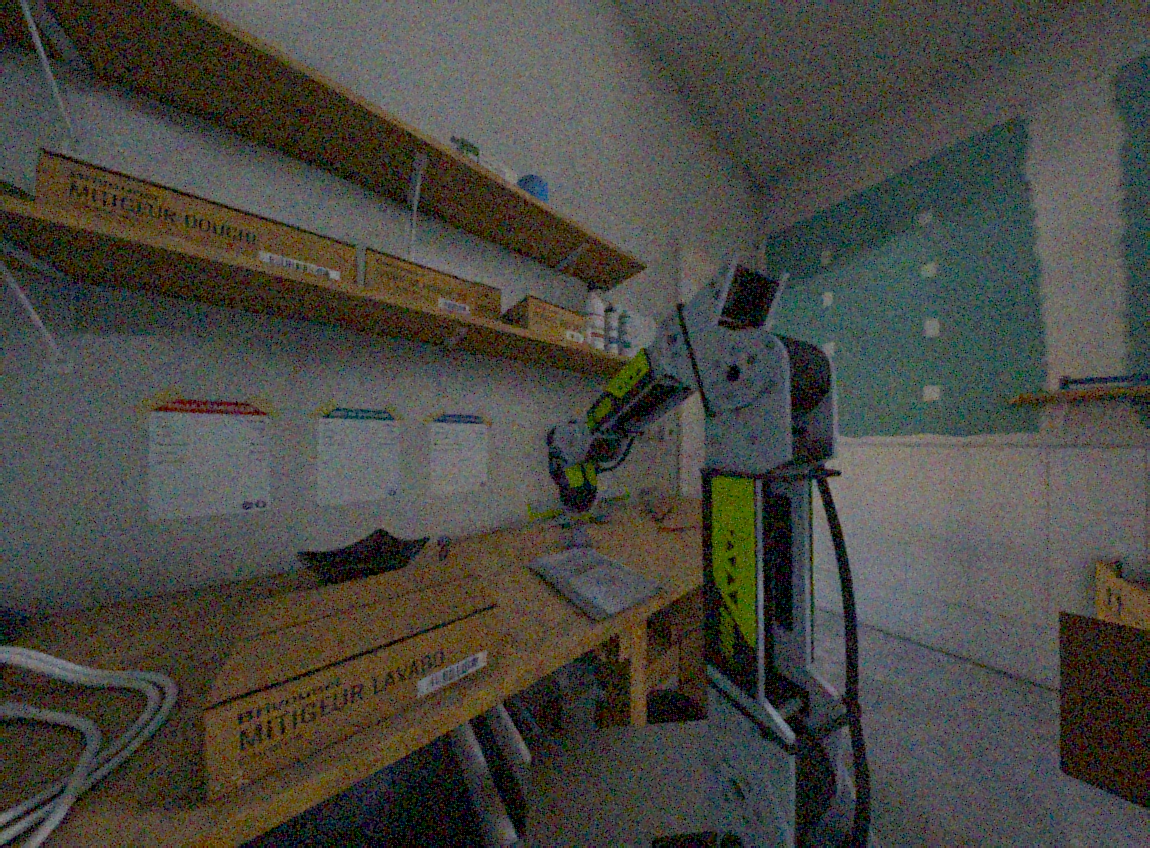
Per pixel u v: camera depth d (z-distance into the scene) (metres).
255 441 0.537
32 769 0.201
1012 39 1.226
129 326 0.449
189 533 0.485
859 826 0.143
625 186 1.197
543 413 0.935
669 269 1.384
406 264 0.541
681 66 1.376
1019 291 1.193
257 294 0.471
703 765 0.192
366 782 0.516
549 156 0.962
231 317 0.519
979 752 0.898
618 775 0.289
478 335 0.665
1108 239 1.032
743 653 0.170
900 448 1.469
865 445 1.574
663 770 0.293
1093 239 1.057
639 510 1.064
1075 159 1.083
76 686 0.277
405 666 0.268
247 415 0.531
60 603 0.404
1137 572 0.853
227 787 0.195
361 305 0.515
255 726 0.205
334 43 0.612
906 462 1.451
